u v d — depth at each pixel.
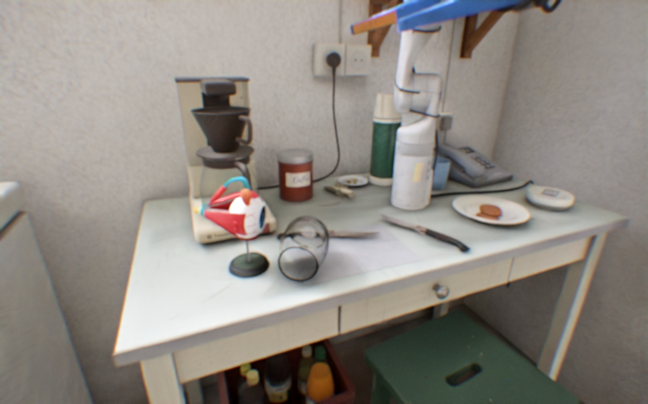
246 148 0.736
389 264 0.639
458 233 0.759
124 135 0.862
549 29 1.116
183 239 0.725
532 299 1.310
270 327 0.573
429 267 0.632
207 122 0.649
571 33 1.057
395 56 1.076
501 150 1.348
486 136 1.345
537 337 1.313
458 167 1.090
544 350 1.046
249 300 0.541
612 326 1.062
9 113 0.761
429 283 0.690
